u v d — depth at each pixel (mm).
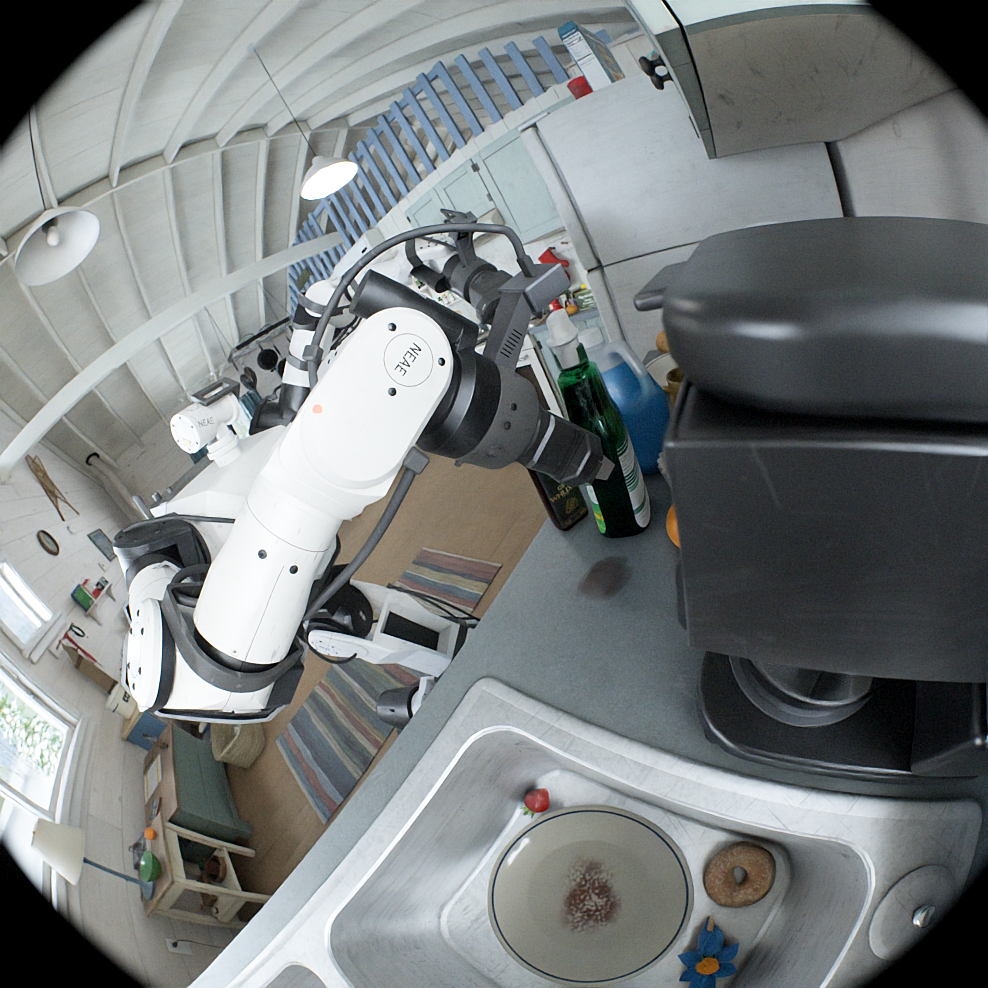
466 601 1744
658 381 710
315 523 182
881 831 69
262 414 600
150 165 1227
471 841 298
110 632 1633
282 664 182
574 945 173
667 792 193
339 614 651
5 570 691
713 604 78
